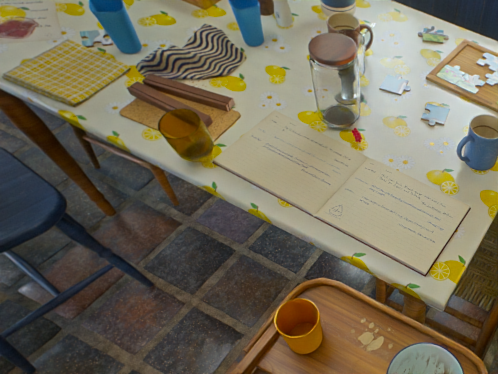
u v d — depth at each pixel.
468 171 0.965
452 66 1.159
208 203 1.789
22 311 1.486
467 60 1.180
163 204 1.767
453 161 0.977
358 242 0.837
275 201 0.872
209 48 1.104
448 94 1.102
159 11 1.167
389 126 1.020
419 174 0.947
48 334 1.452
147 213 1.734
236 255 1.671
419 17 1.276
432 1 1.707
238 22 1.074
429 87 1.110
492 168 0.977
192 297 1.563
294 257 1.686
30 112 1.325
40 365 1.400
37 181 1.222
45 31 1.074
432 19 1.277
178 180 1.835
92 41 1.067
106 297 1.537
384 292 1.373
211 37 1.110
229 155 0.913
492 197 0.930
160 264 1.620
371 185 0.905
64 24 1.097
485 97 1.102
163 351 1.451
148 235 1.681
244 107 1.008
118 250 1.636
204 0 1.175
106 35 1.088
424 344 0.697
